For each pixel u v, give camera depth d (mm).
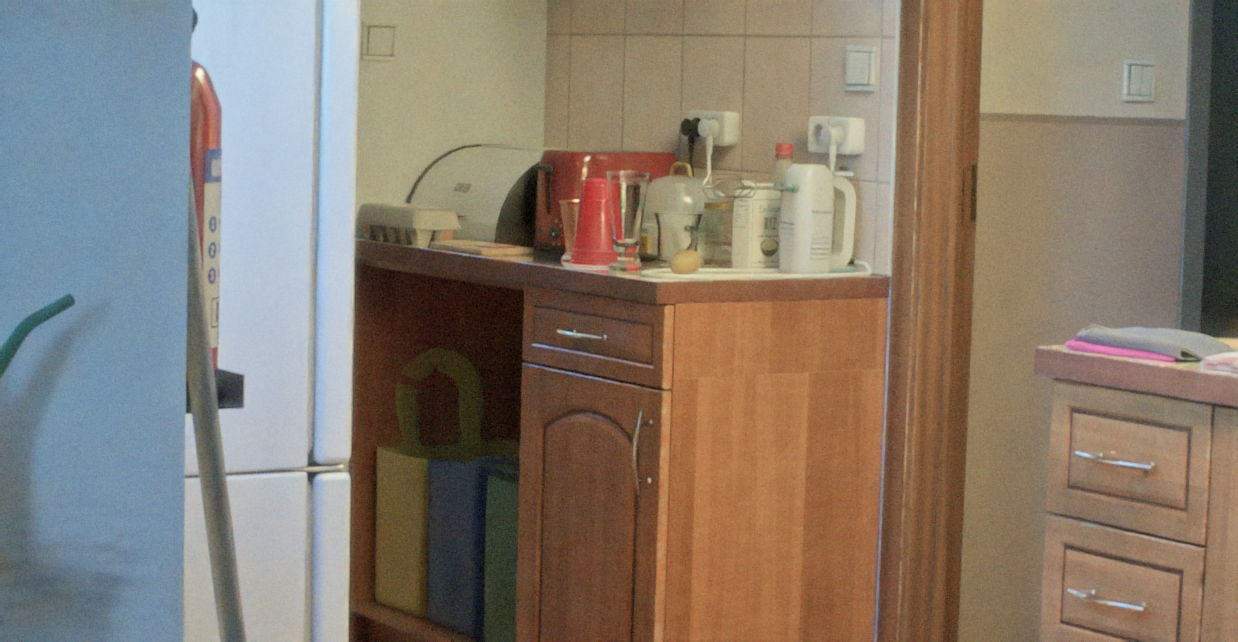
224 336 3270
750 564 4622
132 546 2111
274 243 3295
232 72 3239
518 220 5189
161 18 2079
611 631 4641
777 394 4617
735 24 5076
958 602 4793
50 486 2067
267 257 3291
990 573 5009
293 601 3359
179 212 2105
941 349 4696
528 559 4864
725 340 4544
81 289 2065
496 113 5596
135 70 2071
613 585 4631
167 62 2086
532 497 4845
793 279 4611
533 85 5639
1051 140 4985
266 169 3278
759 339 4584
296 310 3321
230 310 3271
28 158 2030
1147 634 3400
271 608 3343
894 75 4684
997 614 5030
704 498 4554
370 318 5458
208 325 2237
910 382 4678
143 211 2088
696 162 5199
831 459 4697
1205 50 5173
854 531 4742
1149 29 5099
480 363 5612
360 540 5497
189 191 2210
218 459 2249
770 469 4625
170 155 2095
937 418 4711
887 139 4708
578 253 4738
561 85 5599
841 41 4807
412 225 5153
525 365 4851
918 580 4725
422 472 5330
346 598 3402
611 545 4633
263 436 3313
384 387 5492
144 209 2088
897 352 4699
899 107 4671
